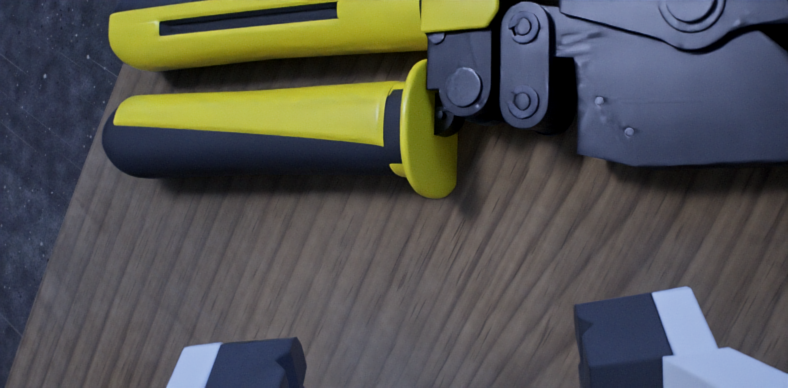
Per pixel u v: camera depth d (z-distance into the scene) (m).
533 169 0.244
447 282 0.255
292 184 0.282
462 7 0.232
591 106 0.220
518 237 0.245
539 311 0.241
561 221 0.239
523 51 0.226
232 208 0.293
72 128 1.590
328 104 0.250
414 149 0.236
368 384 0.265
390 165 0.243
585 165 0.237
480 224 0.251
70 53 1.603
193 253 0.300
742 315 0.215
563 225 0.239
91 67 1.574
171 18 0.279
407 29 0.241
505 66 0.228
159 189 0.309
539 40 0.224
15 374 0.343
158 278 0.307
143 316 0.310
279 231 0.283
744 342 0.214
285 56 0.272
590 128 0.220
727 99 0.204
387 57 0.268
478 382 0.248
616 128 0.217
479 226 0.251
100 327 0.320
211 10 0.271
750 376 0.098
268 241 0.285
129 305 0.313
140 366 0.310
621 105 0.216
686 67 0.209
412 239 0.261
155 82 0.312
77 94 1.588
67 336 0.329
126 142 0.287
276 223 0.284
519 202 0.245
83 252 0.326
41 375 0.335
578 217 0.237
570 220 0.238
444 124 0.242
